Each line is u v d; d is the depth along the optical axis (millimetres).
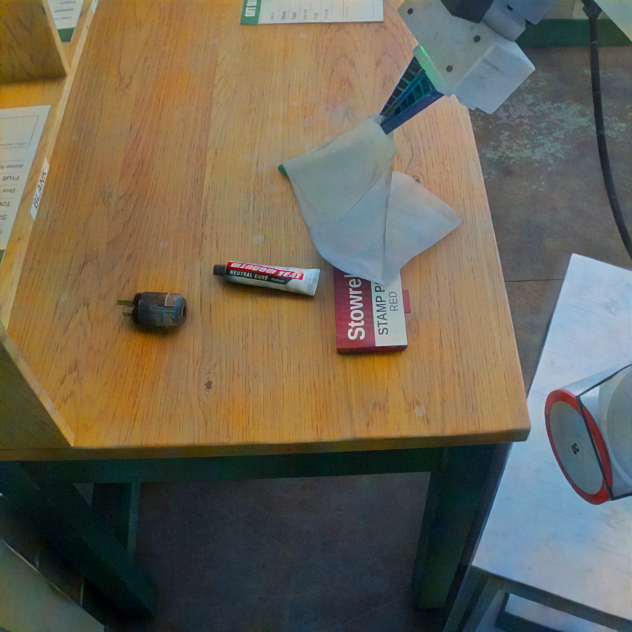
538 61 2274
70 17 847
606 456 671
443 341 818
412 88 716
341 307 830
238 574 1438
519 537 834
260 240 906
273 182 959
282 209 933
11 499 923
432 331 826
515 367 797
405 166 967
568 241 1869
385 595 1406
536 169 2012
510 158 2038
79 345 832
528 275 1814
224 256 895
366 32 1132
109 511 1407
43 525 996
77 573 1212
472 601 941
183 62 1108
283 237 908
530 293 1785
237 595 1415
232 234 913
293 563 1448
